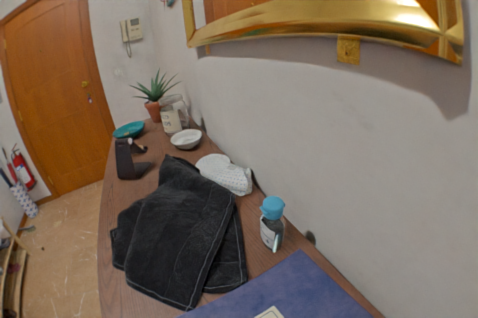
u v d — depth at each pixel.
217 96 0.457
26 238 1.000
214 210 0.307
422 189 0.107
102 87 1.410
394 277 0.139
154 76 1.625
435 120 0.085
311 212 0.265
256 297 0.179
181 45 0.615
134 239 0.240
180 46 0.632
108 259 0.241
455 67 0.057
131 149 0.448
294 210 0.307
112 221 0.313
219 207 0.311
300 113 0.224
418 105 0.096
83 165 1.621
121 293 0.194
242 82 0.325
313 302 0.162
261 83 0.276
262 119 0.309
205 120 0.625
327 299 0.161
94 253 1.027
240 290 0.188
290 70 0.212
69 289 0.736
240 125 0.393
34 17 0.696
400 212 0.131
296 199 0.292
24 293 0.532
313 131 0.214
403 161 0.121
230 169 0.385
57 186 1.516
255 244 0.264
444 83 0.070
